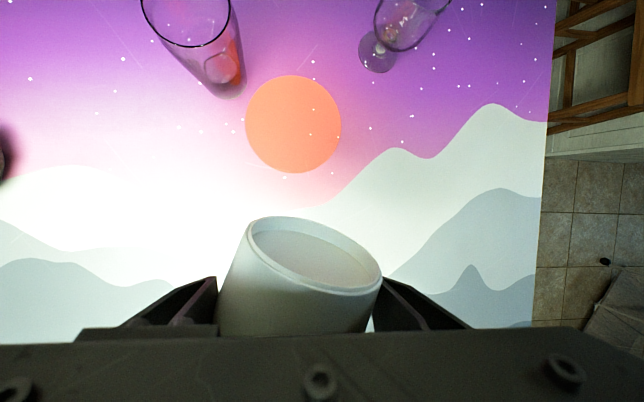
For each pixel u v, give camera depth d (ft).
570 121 3.840
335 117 1.418
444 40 1.473
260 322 0.284
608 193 5.256
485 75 1.524
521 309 1.683
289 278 0.272
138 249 1.327
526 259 1.660
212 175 1.351
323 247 0.428
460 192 1.559
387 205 1.499
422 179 1.518
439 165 1.526
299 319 0.276
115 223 1.303
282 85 1.366
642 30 2.766
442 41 1.471
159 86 1.284
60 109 1.231
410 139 1.489
